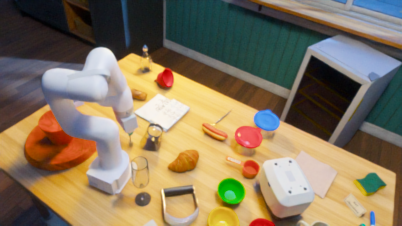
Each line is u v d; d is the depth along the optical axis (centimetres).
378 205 107.5
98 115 128.7
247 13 260.8
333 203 106.3
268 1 228.2
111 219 93.9
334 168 118.8
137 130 124.2
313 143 128.4
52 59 300.6
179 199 101.6
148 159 113.3
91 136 87.5
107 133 87.4
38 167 105.1
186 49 324.9
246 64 292.5
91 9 280.4
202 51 314.2
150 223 84.6
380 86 192.9
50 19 330.4
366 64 186.8
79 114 89.2
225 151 120.1
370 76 174.3
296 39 249.6
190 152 111.9
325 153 124.6
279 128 133.5
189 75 302.5
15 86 263.7
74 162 107.2
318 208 104.2
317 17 213.4
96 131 86.9
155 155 115.1
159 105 136.5
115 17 268.7
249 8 256.8
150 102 136.7
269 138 128.1
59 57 304.5
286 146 125.5
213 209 100.0
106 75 76.2
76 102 130.1
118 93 90.1
